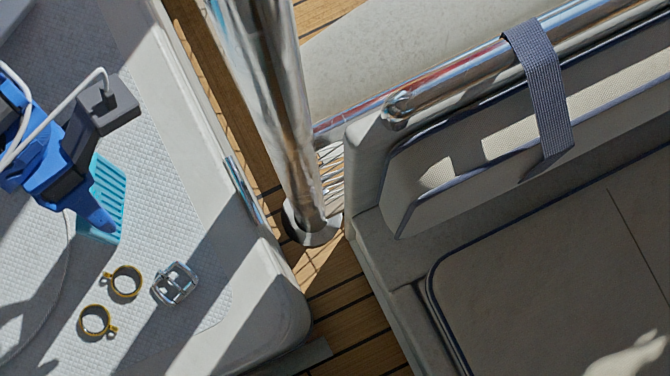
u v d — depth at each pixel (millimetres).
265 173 1706
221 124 1716
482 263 1224
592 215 1229
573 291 1214
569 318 1210
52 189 878
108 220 928
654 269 1214
